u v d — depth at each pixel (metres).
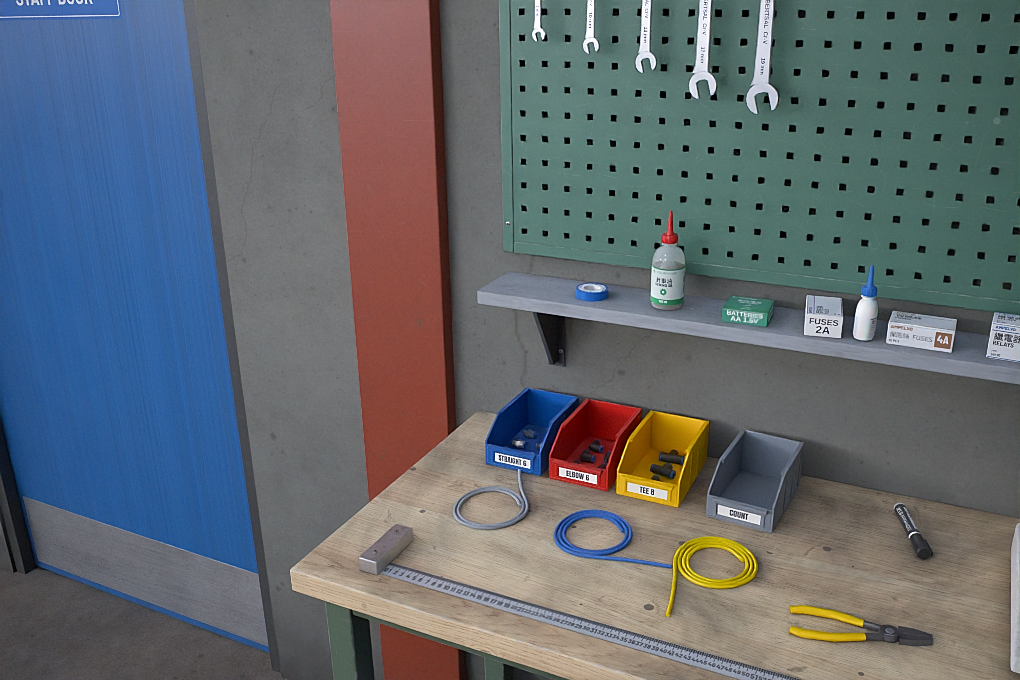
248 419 2.065
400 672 2.078
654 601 1.227
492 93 1.545
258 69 1.738
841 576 1.268
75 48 1.996
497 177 1.593
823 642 1.144
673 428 1.576
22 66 2.088
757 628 1.172
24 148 2.175
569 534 1.377
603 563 1.308
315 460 2.014
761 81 1.293
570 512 1.433
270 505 2.128
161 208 2.039
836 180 1.329
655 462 1.564
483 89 1.550
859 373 1.429
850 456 1.480
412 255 1.687
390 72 1.582
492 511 1.439
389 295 1.740
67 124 2.084
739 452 1.515
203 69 1.796
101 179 2.093
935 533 1.358
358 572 1.298
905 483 1.454
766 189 1.377
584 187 1.504
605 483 1.484
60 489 2.574
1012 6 1.162
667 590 1.248
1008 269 1.266
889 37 1.237
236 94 1.781
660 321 1.414
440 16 1.540
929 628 1.162
